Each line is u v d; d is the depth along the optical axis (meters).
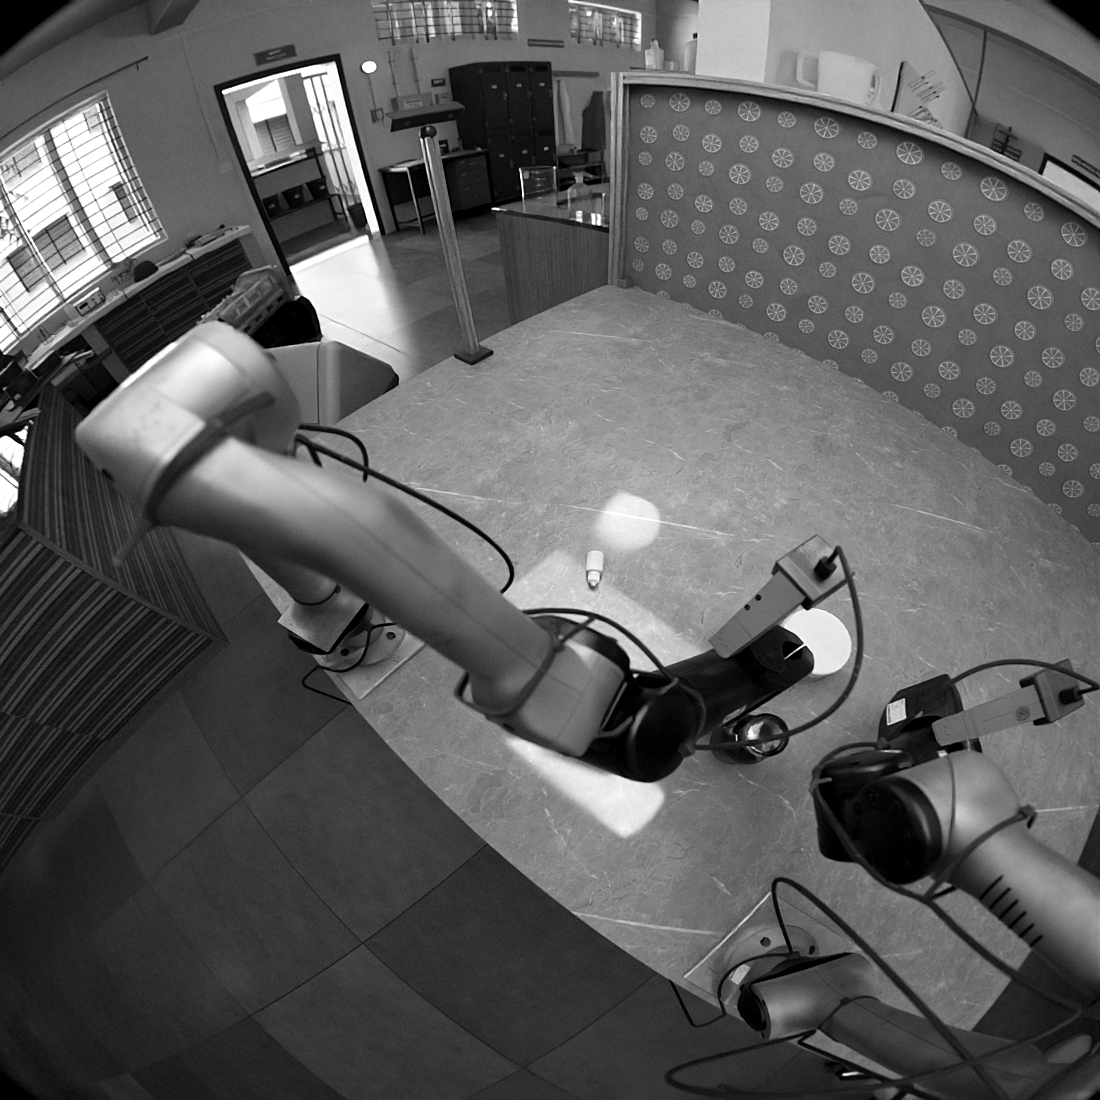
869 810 0.178
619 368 0.827
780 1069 0.579
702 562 0.595
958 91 0.959
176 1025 0.568
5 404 0.939
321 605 0.385
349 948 0.855
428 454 0.721
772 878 0.384
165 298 2.124
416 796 1.101
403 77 2.195
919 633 0.521
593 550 0.611
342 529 0.130
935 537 0.602
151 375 0.112
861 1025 0.142
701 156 0.626
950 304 0.546
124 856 0.916
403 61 2.033
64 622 0.786
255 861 0.975
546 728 0.205
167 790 1.067
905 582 0.563
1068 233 0.278
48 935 0.615
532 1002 0.785
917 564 0.578
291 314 1.881
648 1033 0.714
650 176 0.732
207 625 1.284
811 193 0.563
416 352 2.186
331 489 0.128
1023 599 0.533
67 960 0.577
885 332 0.687
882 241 0.550
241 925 0.855
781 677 0.335
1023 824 0.118
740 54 0.403
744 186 0.633
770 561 0.591
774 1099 0.064
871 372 0.775
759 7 0.274
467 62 2.346
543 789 0.454
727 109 0.502
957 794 0.147
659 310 0.958
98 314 1.783
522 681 0.199
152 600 1.025
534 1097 0.589
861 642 0.222
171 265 1.969
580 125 3.736
